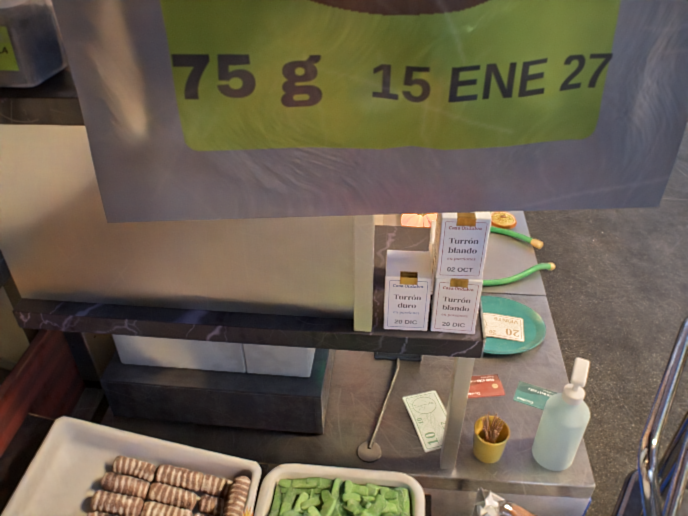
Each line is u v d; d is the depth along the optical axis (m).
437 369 1.191
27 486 0.819
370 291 0.781
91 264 0.834
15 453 0.905
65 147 0.722
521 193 0.143
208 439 1.058
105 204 0.142
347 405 1.119
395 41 0.112
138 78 0.119
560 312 2.648
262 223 0.762
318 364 1.056
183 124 0.124
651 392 2.264
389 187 0.140
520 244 1.540
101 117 0.130
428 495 0.986
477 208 0.146
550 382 1.159
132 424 1.085
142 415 1.078
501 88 0.119
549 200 0.145
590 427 2.137
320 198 0.142
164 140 0.128
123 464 0.905
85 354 1.121
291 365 1.014
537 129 0.128
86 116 0.129
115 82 0.123
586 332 2.541
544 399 1.123
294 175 0.136
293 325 0.838
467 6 0.107
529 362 1.203
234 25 0.112
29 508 0.832
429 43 0.111
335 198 0.143
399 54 0.113
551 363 1.200
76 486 0.883
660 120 0.132
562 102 0.125
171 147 0.129
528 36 0.113
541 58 0.117
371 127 0.126
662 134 0.135
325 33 0.112
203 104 0.121
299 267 0.800
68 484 0.882
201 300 0.854
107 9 0.112
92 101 0.128
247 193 0.141
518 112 0.123
